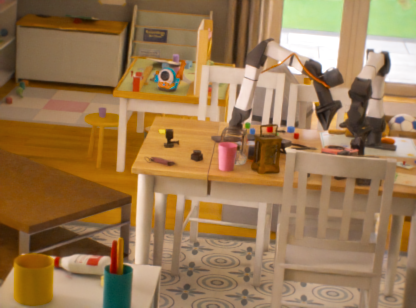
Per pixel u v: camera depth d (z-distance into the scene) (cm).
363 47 898.5
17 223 450.3
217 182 434.3
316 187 426.3
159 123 494.2
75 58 849.7
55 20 864.0
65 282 289.0
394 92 906.1
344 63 902.4
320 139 487.7
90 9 886.1
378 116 472.3
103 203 477.9
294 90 512.1
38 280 272.4
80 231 565.6
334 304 501.1
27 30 846.6
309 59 456.2
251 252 554.6
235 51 883.1
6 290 281.7
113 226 486.0
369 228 414.7
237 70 536.5
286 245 421.0
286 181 410.7
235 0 858.5
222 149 430.9
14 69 871.9
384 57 457.5
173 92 656.7
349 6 888.9
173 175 429.2
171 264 518.0
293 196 433.7
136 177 656.8
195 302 492.5
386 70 461.5
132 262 531.3
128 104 653.5
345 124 451.8
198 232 576.2
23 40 848.7
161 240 513.8
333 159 404.9
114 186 638.1
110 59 847.9
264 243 555.3
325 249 441.1
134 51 870.1
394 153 474.0
